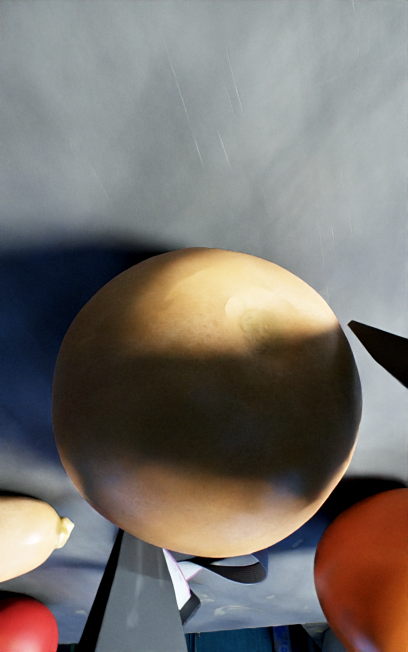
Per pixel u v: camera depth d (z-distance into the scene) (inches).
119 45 3.15
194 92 3.34
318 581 6.50
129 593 3.80
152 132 3.54
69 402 2.71
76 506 7.72
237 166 3.72
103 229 4.12
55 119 3.48
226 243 4.21
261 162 3.69
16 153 3.66
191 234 4.15
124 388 2.49
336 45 3.14
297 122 3.48
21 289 4.59
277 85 3.31
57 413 2.85
